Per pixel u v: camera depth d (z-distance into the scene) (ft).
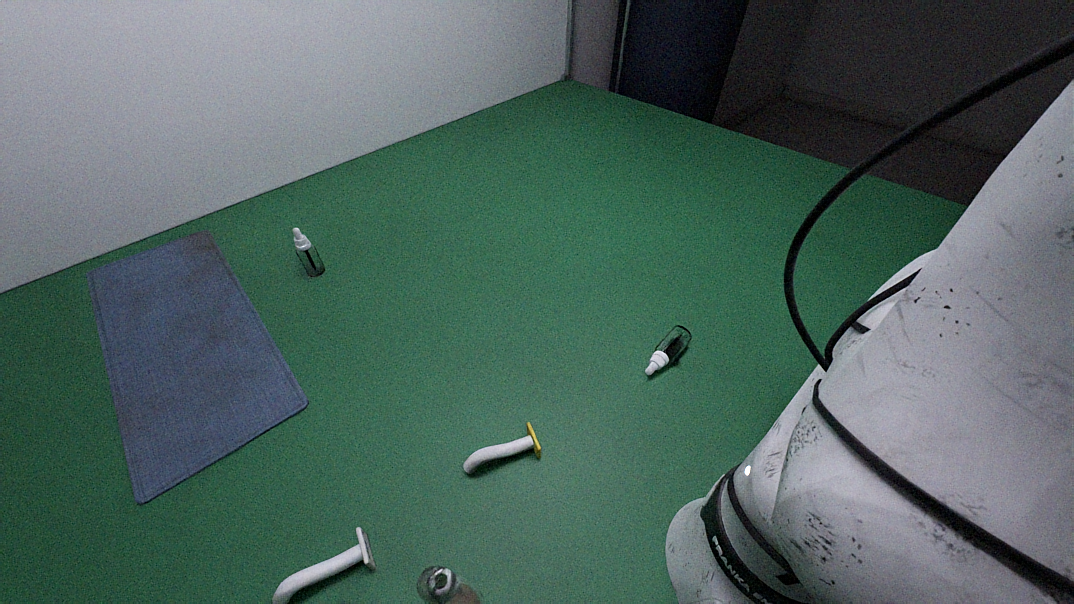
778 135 10.020
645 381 2.042
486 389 2.009
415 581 1.468
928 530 0.458
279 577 1.476
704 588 1.267
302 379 2.047
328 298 2.432
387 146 3.759
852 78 10.415
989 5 8.368
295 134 3.169
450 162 3.557
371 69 3.332
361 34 3.152
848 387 0.603
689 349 2.179
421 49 3.544
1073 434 0.413
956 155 9.336
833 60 10.494
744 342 2.211
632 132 3.967
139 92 2.453
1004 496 0.436
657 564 1.505
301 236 2.391
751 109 10.532
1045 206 0.433
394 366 2.101
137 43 2.349
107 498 1.660
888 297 0.787
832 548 0.525
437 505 1.643
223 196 3.031
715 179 3.370
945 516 0.446
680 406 1.948
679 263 2.653
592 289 2.488
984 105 9.102
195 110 2.677
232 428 1.854
